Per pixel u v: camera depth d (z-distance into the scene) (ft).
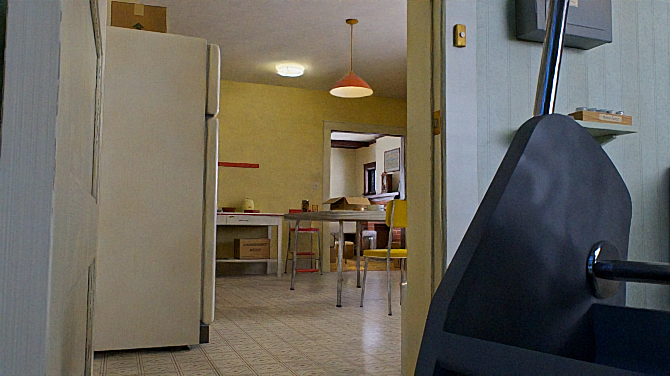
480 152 5.509
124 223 8.851
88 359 3.718
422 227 5.605
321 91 26.094
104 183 8.779
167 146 9.167
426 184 5.490
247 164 24.525
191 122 9.334
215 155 9.463
